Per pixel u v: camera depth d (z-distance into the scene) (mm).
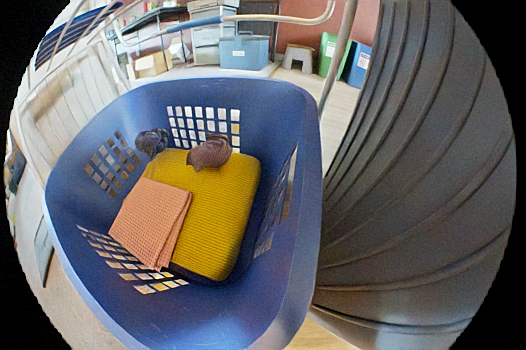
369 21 769
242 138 391
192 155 287
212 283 263
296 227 104
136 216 233
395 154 118
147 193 266
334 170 329
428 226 61
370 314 79
